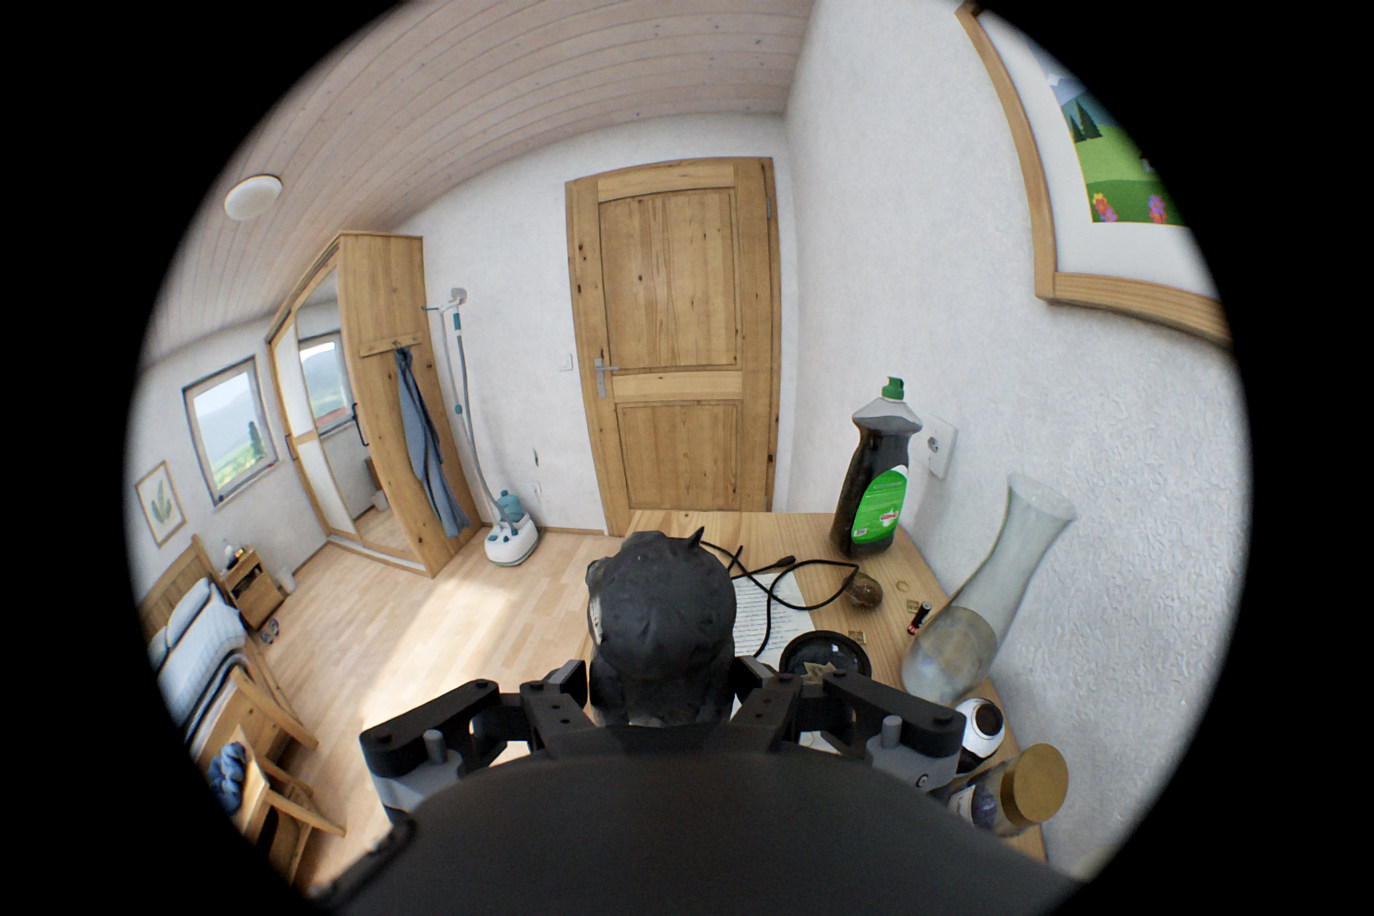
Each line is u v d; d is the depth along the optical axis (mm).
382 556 1635
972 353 293
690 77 544
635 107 736
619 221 1132
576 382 1568
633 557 104
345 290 769
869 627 331
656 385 1509
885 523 422
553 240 1205
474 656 1157
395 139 364
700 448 1645
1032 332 179
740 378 1448
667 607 91
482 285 1324
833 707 83
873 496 392
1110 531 102
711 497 1776
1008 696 186
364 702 761
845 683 82
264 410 1058
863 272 580
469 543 1958
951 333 330
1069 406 149
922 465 453
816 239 858
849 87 270
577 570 1727
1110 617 85
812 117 524
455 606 1424
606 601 96
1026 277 160
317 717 549
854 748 65
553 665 1168
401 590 1478
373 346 1019
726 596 103
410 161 565
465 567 1725
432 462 1499
